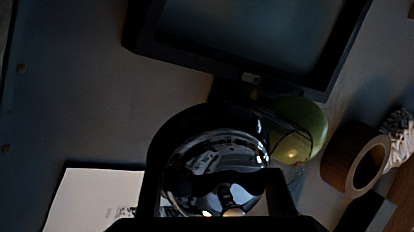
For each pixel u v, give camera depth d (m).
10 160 0.360
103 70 0.379
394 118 0.752
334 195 0.748
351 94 0.648
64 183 0.397
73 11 0.342
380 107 0.721
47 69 0.348
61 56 0.350
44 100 0.357
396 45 0.672
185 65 0.404
